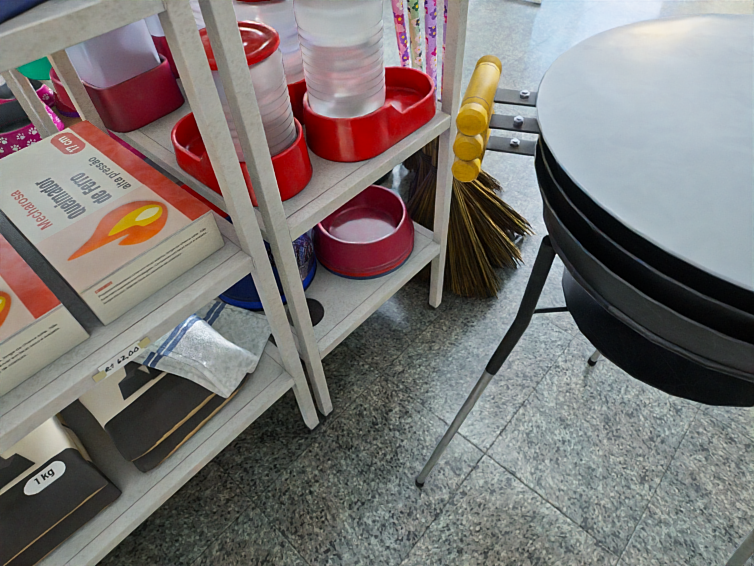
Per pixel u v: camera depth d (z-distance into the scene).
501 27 2.513
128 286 0.621
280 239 0.720
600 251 0.407
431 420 1.158
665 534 0.980
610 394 1.180
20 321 0.549
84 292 0.579
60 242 0.630
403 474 1.080
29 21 0.379
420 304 1.382
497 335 1.304
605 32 0.539
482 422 1.149
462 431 1.137
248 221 0.653
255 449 1.132
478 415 1.161
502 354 0.662
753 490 1.026
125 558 0.997
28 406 0.557
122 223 0.649
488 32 2.482
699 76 0.454
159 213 0.658
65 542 0.779
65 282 0.643
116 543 0.791
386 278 1.107
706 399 0.509
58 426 0.815
